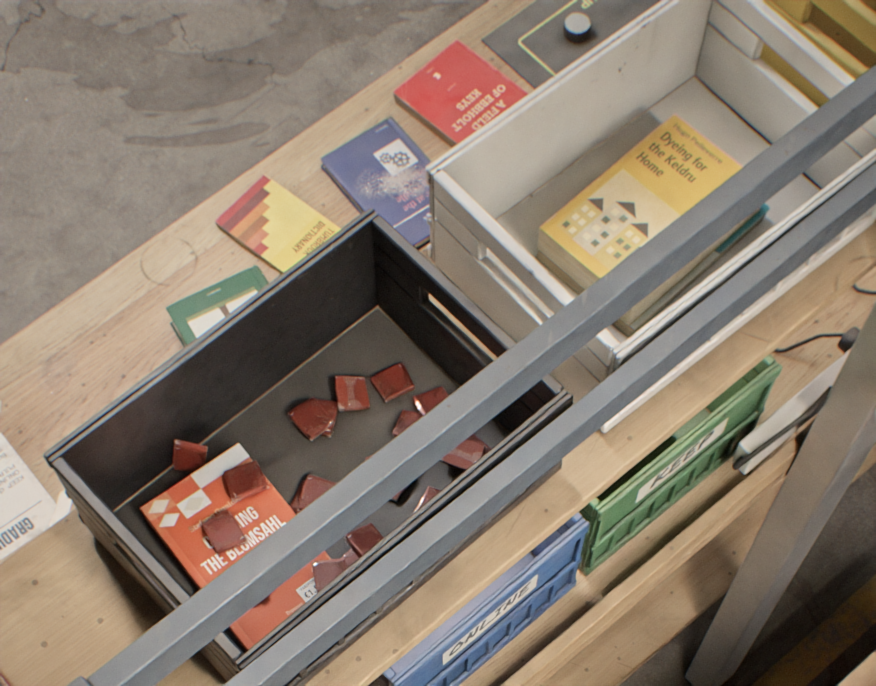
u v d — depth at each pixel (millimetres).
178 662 973
